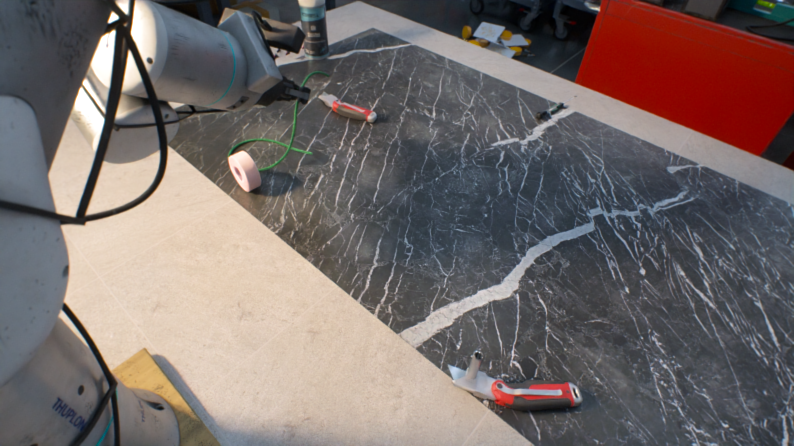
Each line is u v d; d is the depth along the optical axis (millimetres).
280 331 605
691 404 547
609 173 870
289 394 544
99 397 367
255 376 558
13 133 190
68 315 320
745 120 1129
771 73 1041
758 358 595
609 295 662
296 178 827
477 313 633
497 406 540
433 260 699
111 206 762
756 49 1036
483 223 761
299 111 989
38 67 198
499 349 594
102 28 234
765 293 674
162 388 525
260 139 903
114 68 237
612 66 1284
